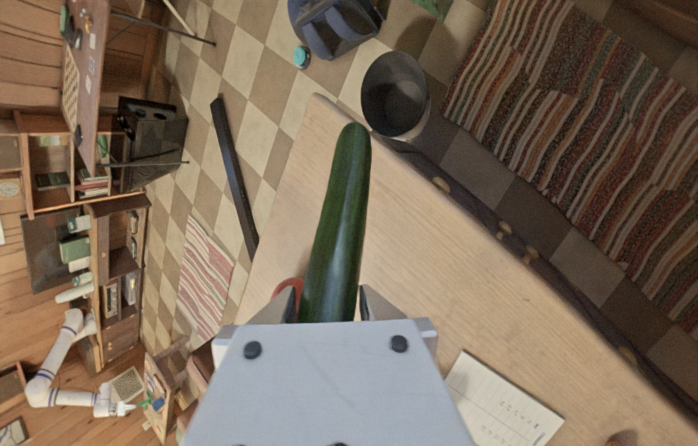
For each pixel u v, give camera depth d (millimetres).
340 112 351
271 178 1593
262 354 73
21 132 1232
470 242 300
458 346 325
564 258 973
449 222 307
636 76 750
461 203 659
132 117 1507
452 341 327
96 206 1923
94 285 2087
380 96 1154
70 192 1722
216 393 59
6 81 1224
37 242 1621
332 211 176
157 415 2178
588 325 257
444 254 316
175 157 1914
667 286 787
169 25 1848
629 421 238
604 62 797
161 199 2232
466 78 1035
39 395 1601
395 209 335
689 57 673
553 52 876
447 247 313
